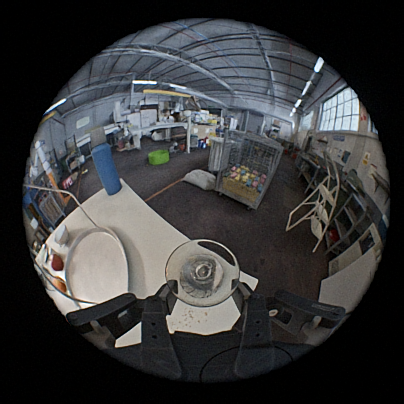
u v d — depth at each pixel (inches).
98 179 67.98
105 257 6.81
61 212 25.81
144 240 9.67
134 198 14.19
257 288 26.36
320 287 17.85
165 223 11.71
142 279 6.64
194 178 65.26
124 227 10.29
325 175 49.28
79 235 6.56
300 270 28.69
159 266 7.98
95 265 5.60
